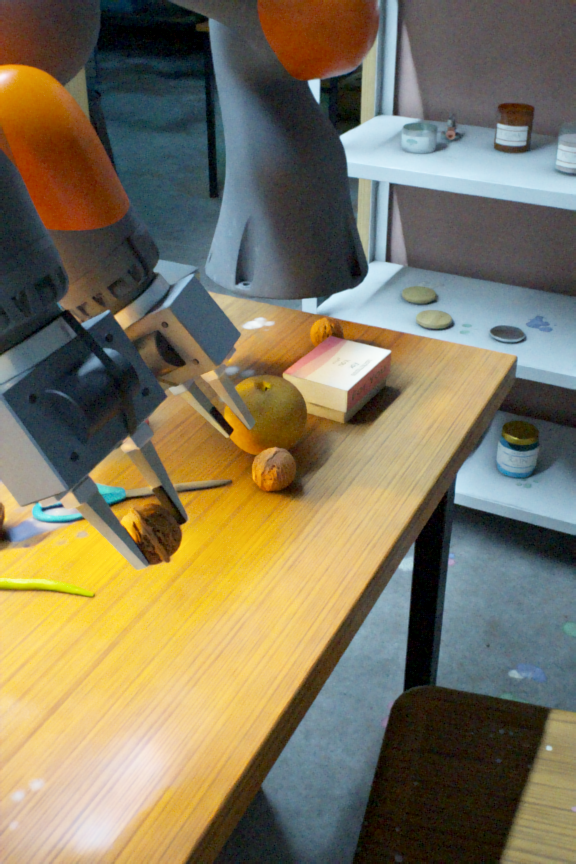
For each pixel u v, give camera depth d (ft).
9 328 1.920
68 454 1.975
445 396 3.748
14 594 2.722
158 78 23.392
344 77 16.502
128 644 2.559
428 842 3.054
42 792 2.159
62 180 2.571
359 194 8.469
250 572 2.820
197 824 2.094
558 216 7.847
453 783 3.247
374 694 6.483
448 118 7.334
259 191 4.394
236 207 4.495
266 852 5.458
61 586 2.721
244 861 5.408
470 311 7.685
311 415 3.605
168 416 3.580
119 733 2.304
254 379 3.286
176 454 3.358
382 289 8.038
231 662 2.508
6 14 2.752
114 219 2.691
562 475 7.840
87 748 2.264
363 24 4.025
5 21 2.761
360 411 3.636
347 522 3.036
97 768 2.216
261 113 4.350
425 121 7.816
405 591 7.386
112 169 2.744
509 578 7.539
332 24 3.938
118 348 2.151
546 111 7.532
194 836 2.069
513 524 8.144
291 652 2.543
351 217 4.634
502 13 7.357
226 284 4.583
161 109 20.670
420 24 7.646
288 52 4.012
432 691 3.587
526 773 3.287
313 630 2.616
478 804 3.178
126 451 2.219
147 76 23.568
